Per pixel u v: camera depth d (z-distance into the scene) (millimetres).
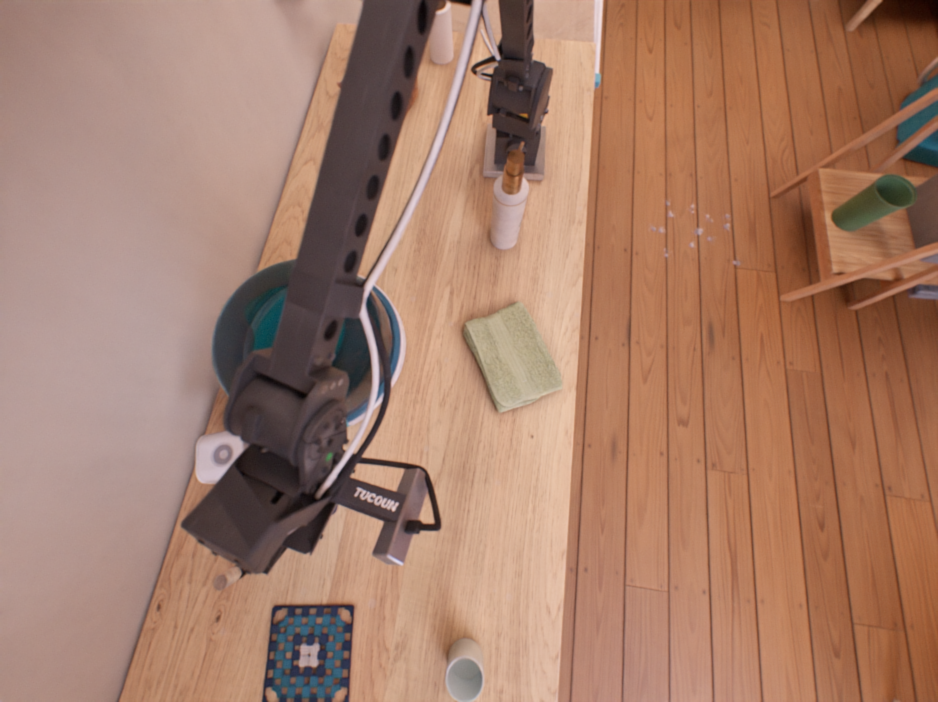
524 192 539
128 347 469
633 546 1210
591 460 1286
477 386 608
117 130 422
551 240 678
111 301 440
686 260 1485
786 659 1117
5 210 336
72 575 436
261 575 540
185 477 591
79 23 373
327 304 242
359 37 212
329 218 232
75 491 428
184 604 533
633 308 1435
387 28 208
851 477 1250
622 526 1227
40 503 394
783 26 1814
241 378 252
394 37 208
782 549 1197
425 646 511
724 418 1313
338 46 824
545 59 798
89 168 399
